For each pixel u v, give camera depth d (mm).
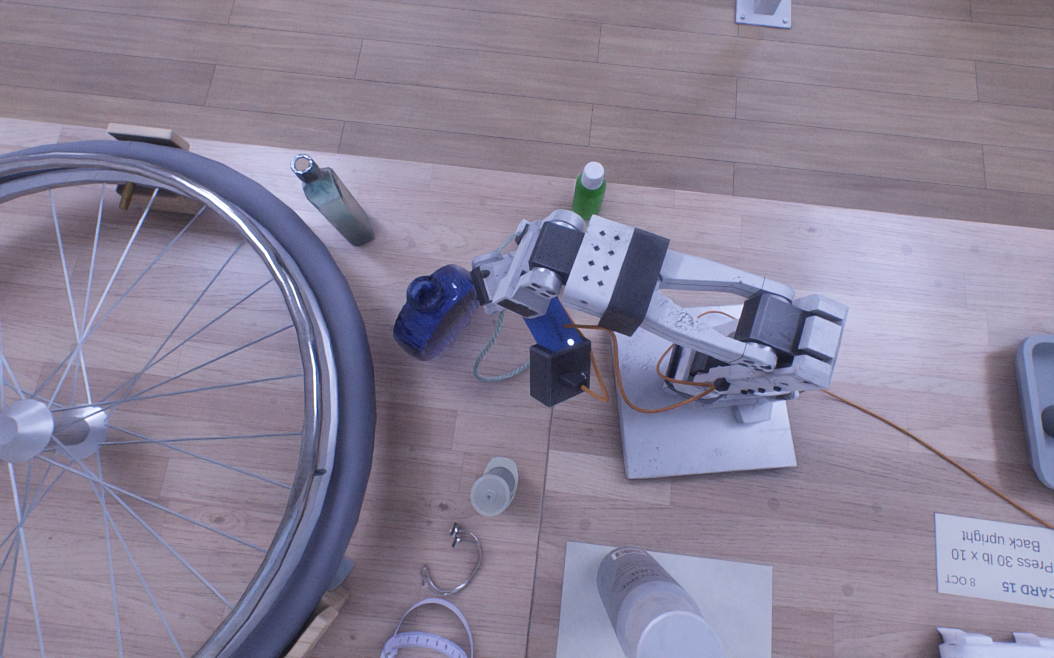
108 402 463
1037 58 1652
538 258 305
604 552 518
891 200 1540
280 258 476
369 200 603
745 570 515
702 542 522
